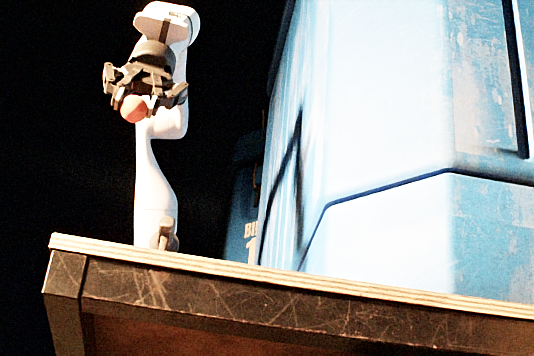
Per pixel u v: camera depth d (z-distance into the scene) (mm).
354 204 1121
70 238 829
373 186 1111
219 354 1027
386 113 1158
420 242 1020
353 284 850
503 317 859
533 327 856
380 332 828
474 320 851
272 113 2285
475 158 1058
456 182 1042
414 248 1022
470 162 1054
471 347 833
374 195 1107
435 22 1189
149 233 1696
